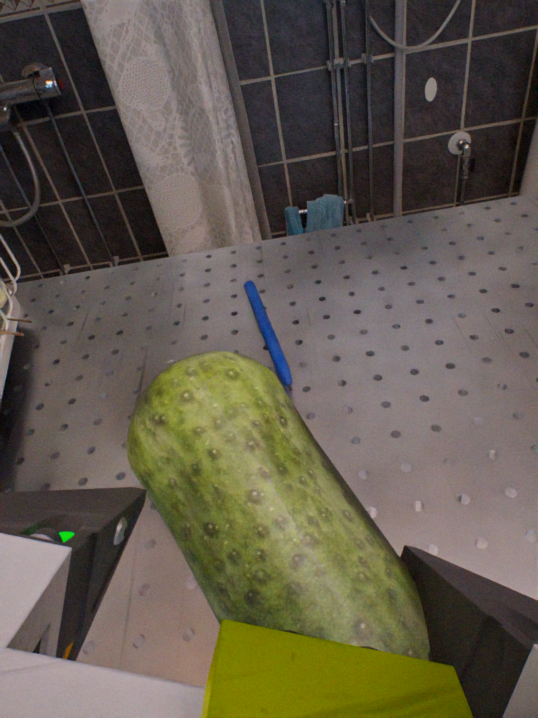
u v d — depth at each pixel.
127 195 1.345
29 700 0.054
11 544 0.077
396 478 0.291
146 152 0.977
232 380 0.146
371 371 0.356
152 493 0.147
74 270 1.491
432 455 0.299
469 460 0.293
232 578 0.127
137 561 0.279
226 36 1.035
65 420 0.368
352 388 0.347
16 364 0.426
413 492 0.283
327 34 1.094
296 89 1.193
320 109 1.226
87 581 0.098
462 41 1.146
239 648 0.055
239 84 1.108
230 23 1.096
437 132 1.280
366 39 1.101
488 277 0.413
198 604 0.256
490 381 0.333
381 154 1.310
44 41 1.098
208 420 0.139
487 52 1.163
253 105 1.212
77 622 0.099
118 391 0.382
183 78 0.882
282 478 0.134
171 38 0.844
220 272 0.481
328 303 0.421
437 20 1.115
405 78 1.191
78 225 1.395
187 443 0.138
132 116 0.930
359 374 0.356
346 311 0.409
